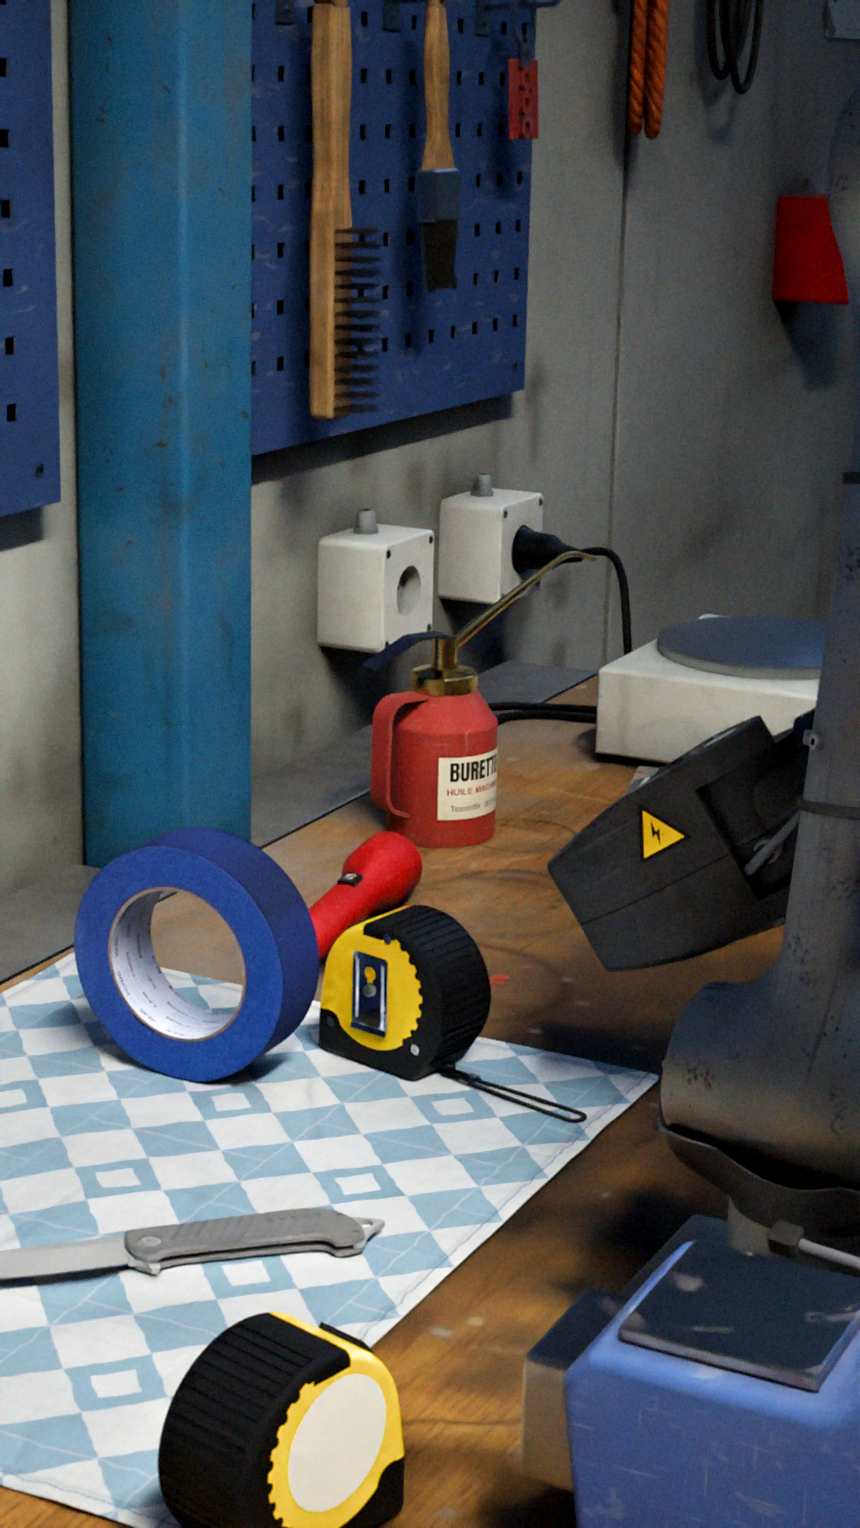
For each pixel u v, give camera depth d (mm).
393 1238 1041
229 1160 1111
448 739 1559
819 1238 908
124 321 1427
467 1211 1067
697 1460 727
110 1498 848
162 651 1470
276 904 1164
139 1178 1091
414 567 1789
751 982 933
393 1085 1198
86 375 1448
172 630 1463
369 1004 1206
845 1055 891
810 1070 894
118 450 1450
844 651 887
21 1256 1004
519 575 1959
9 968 1352
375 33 1687
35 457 1400
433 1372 940
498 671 2056
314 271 1590
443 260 1729
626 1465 739
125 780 1507
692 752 1099
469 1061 1229
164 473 1439
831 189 871
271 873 1176
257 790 1698
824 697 897
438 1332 969
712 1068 917
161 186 1393
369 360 1748
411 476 1880
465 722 1563
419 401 1829
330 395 1609
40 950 1380
